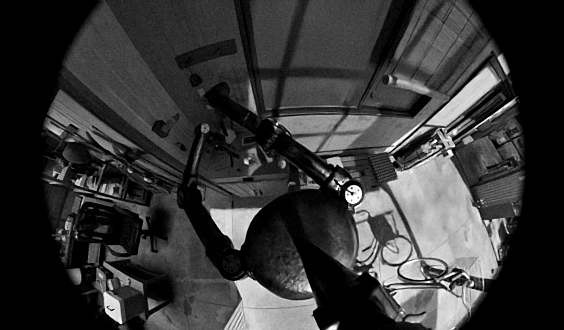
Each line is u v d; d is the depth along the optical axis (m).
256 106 0.829
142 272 0.983
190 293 0.986
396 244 1.228
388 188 1.603
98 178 0.735
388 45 0.441
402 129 1.177
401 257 1.129
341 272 0.085
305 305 0.996
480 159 1.717
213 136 0.650
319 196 0.371
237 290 1.084
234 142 0.993
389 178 1.226
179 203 0.448
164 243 1.265
